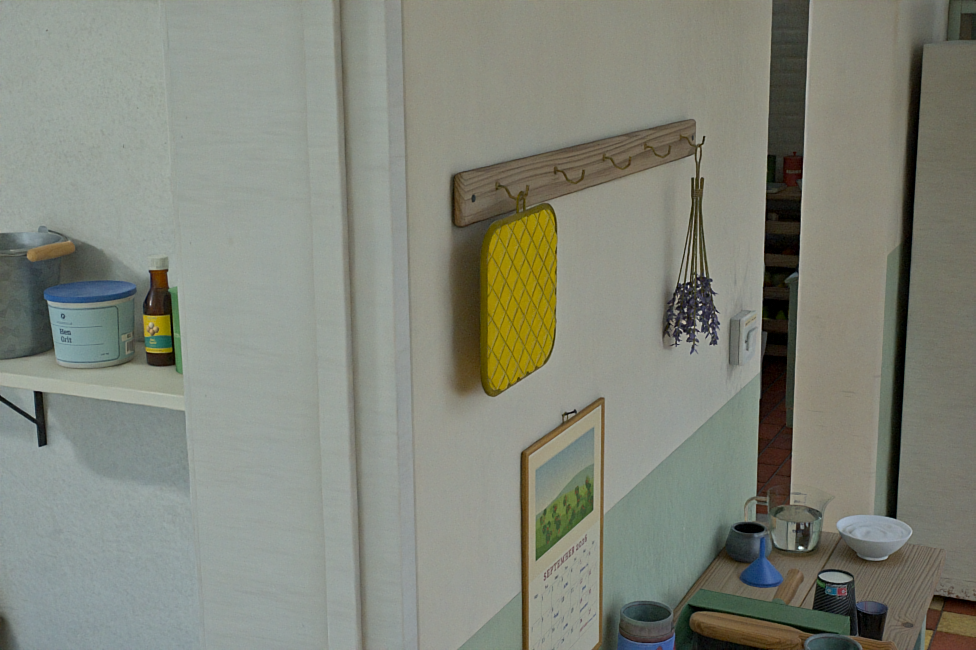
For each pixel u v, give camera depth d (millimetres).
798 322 4035
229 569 1455
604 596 1918
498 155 1481
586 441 1786
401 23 1274
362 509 1363
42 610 2411
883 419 4081
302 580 1415
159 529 2252
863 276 3921
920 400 4147
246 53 1312
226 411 1413
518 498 1611
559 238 1658
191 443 1453
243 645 1468
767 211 7468
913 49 4004
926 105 3965
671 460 2156
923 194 4020
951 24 4615
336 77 1262
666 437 2123
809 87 3880
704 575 2361
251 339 1380
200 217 1376
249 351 1384
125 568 2304
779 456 5718
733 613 2070
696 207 2013
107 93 2114
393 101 1264
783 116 7372
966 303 4030
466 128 1405
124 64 2088
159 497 2238
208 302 1394
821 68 3853
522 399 1597
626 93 1829
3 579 2438
